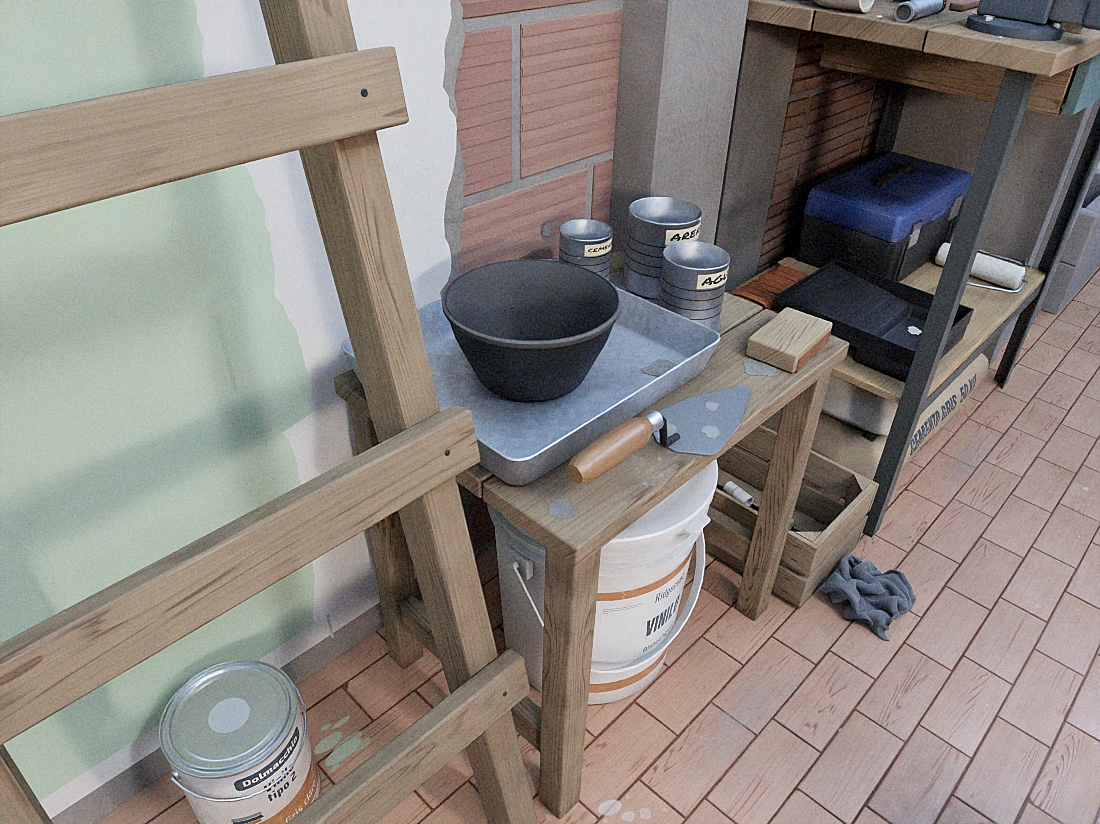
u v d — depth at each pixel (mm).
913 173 1706
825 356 991
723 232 1580
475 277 934
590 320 941
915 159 1781
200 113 481
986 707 1171
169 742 895
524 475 757
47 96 632
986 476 1618
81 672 510
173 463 866
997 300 1614
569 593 769
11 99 614
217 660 1038
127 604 522
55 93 635
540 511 750
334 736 1113
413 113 902
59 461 769
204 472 901
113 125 449
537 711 989
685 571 1088
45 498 774
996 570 1402
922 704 1175
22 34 600
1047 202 1713
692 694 1185
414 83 886
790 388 933
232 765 875
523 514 750
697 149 1233
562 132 1112
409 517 761
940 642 1270
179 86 469
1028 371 1957
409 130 908
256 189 803
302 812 699
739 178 1536
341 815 707
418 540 769
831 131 1735
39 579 804
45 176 431
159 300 777
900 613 1307
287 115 521
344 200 598
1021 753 1108
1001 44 979
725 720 1150
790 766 1091
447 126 945
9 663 476
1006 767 1091
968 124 1763
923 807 1043
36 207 431
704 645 1259
